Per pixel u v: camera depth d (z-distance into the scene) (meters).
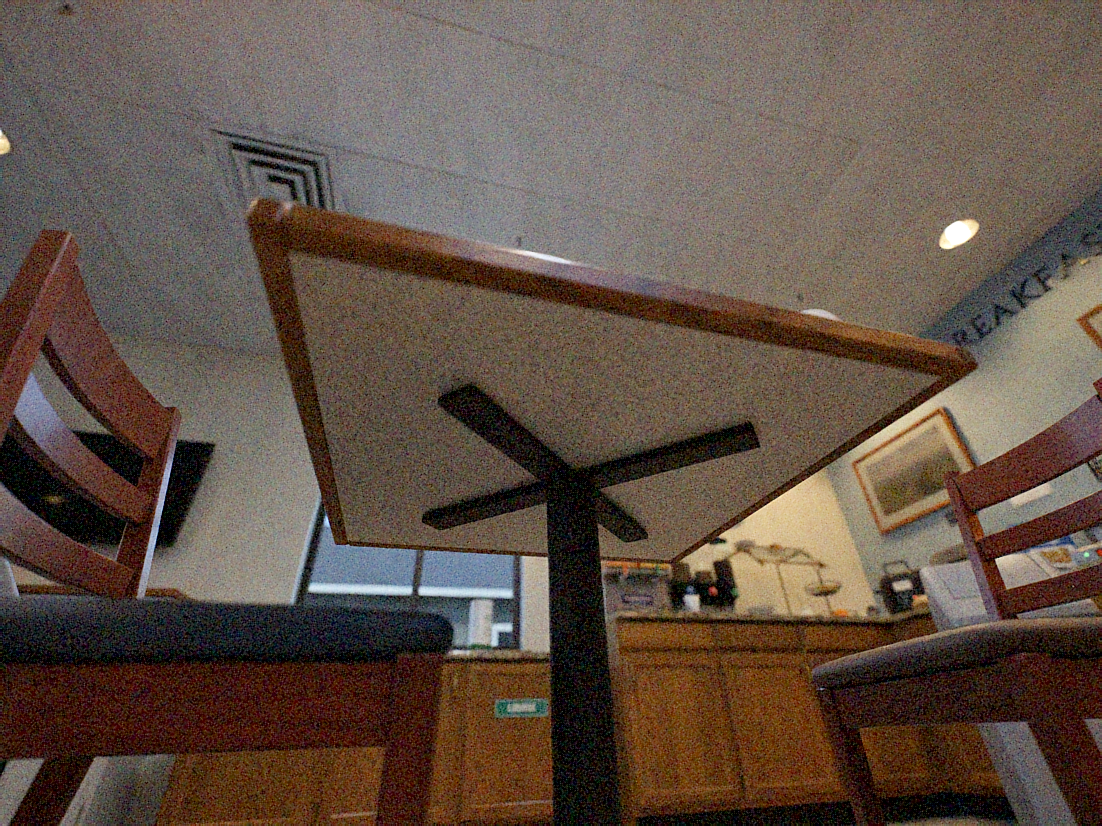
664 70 2.065
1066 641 0.552
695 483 0.796
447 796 1.956
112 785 1.956
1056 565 2.260
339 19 1.885
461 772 2.015
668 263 2.908
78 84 2.038
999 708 0.570
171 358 3.264
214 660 0.381
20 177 2.354
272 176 2.598
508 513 0.875
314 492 3.022
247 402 3.230
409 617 0.419
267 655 0.384
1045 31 1.992
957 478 1.114
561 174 2.429
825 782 2.266
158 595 2.202
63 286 0.535
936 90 2.165
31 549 0.525
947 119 2.270
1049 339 2.742
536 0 1.856
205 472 2.923
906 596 2.880
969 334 3.171
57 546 0.563
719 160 2.396
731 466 0.750
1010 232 2.810
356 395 0.568
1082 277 2.627
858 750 0.816
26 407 0.500
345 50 1.969
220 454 3.003
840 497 4.036
